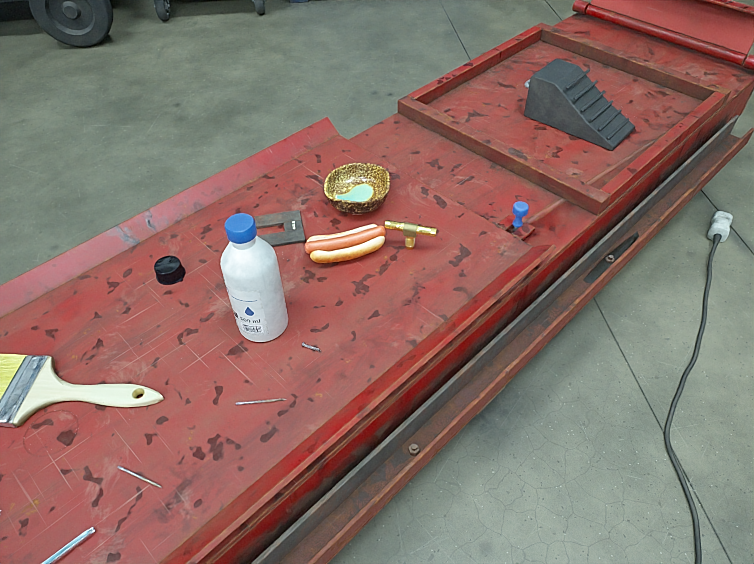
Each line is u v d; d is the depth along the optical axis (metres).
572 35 1.422
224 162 1.573
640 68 1.328
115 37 2.089
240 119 1.716
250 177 1.068
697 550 0.881
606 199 1.002
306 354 0.805
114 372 0.788
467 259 0.927
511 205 1.038
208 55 1.990
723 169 1.532
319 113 1.735
